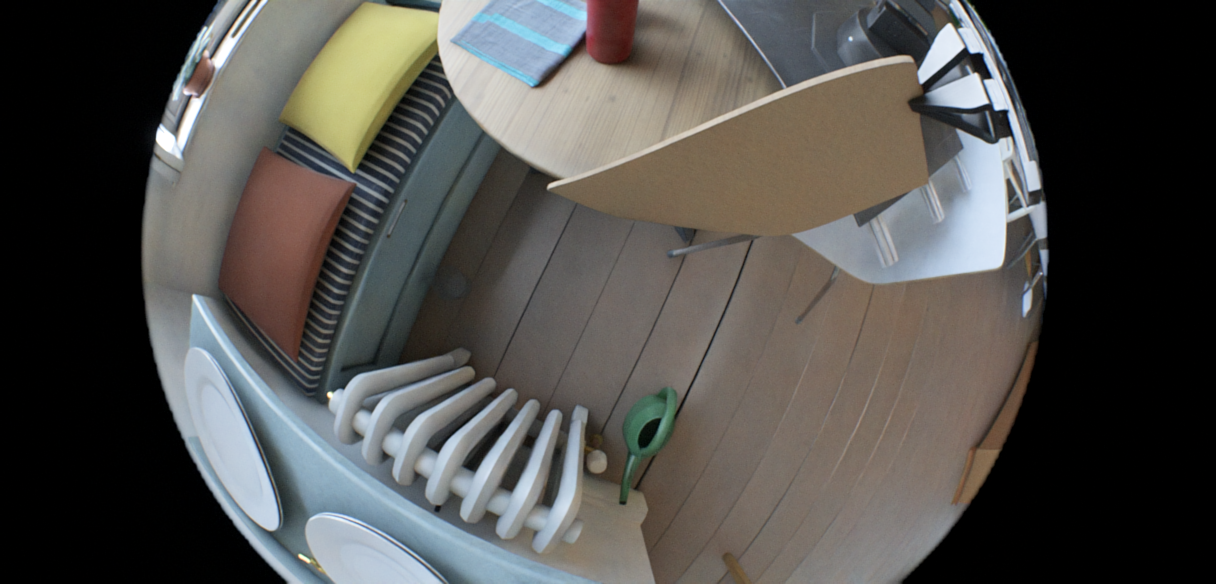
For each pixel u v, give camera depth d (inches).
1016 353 43.08
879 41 14.37
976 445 40.12
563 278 45.48
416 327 44.41
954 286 45.75
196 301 9.65
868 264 28.34
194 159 17.89
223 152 22.36
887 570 35.80
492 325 44.61
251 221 22.40
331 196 24.30
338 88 24.06
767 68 18.41
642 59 18.30
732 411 43.36
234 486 7.55
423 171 32.55
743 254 46.11
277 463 8.83
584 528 29.46
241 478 7.96
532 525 19.35
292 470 8.85
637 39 18.49
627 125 17.73
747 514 41.08
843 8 18.40
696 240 46.28
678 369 44.11
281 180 23.69
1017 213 24.79
